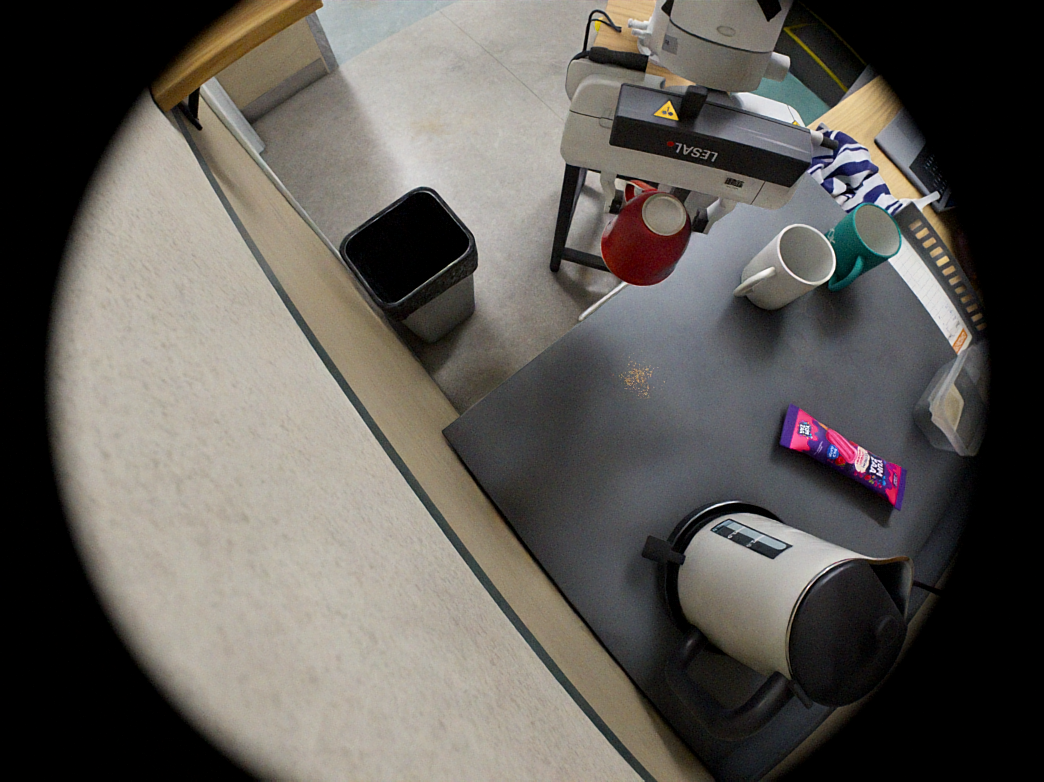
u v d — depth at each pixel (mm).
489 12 1790
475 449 509
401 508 193
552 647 259
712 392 522
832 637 261
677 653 400
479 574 234
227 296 170
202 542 71
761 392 522
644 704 421
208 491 82
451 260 1339
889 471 471
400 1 1816
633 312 543
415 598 139
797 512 492
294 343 219
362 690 81
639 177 341
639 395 521
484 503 454
